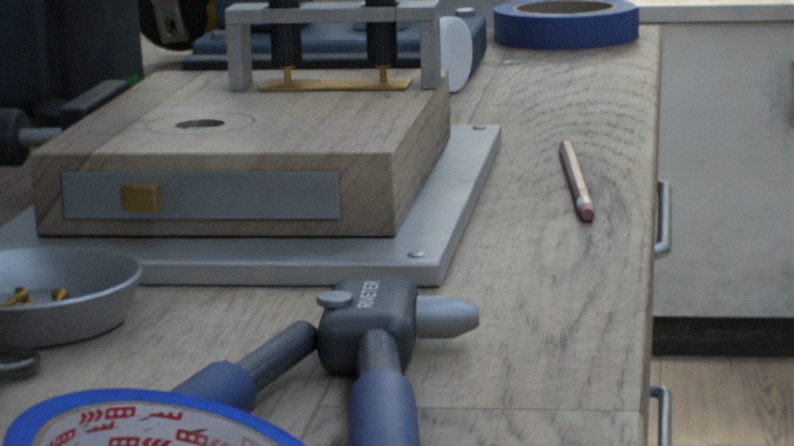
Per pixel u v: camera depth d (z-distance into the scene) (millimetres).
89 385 699
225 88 1009
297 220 851
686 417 3074
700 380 3247
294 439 567
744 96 3196
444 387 683
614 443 623
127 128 910
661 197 1286
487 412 656
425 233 854
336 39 1312
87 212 863
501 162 1045
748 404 3123
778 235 3248
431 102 971
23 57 1243
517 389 678
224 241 853
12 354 722
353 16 979
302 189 846
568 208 937
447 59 1241
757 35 3167
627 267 829
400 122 901
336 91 988
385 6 980
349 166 841
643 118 1152
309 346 697
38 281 815
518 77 1308
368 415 594
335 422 652
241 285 821
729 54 3182
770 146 3211
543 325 751
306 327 701
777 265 3262
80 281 812
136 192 850
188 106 961
